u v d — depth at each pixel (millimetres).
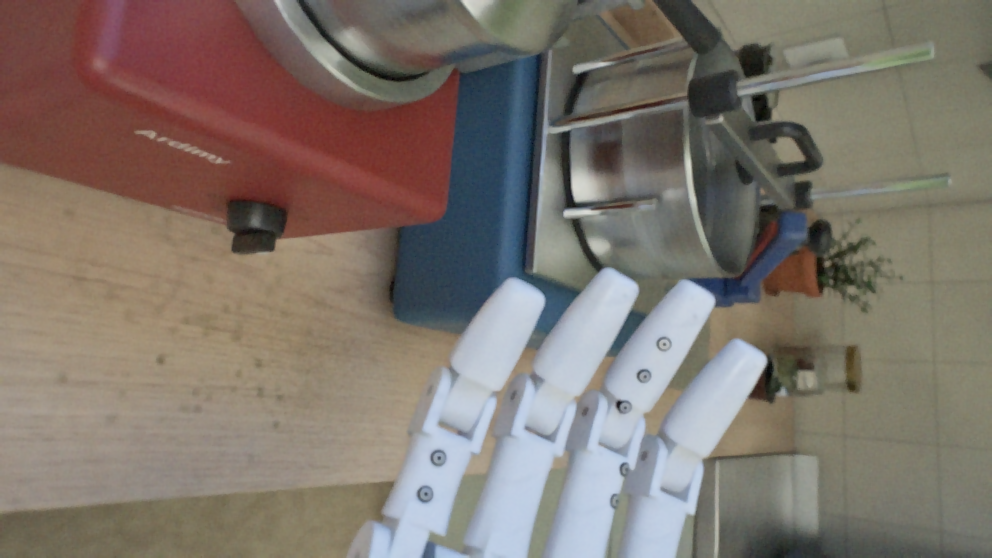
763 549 1522
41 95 252
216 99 266
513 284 144
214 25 267
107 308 392
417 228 555
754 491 1482
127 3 240
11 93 263
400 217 374
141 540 1265
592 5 334
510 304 144
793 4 945
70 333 376
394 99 317
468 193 530
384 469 568
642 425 168
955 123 1269
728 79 438
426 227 550
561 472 1496
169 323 421
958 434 1616
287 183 327
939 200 1692
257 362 471
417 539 137
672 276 578
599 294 152
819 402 1798
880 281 1769
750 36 1031
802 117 1290
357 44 285
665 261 548
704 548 1274
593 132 533
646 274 582
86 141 290
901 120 1273
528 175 527
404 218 375
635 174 513
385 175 341
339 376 531
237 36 275
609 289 151
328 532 1622
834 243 1546
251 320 468
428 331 619
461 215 530
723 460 1314
